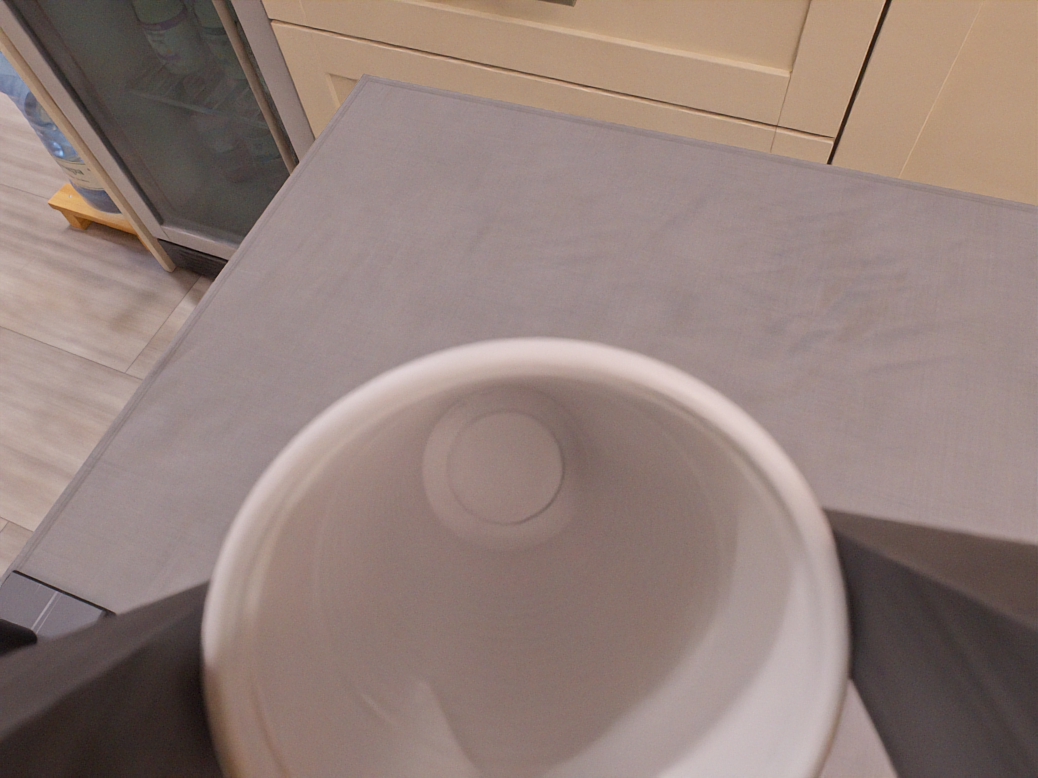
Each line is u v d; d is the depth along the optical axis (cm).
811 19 56.6
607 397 10.3
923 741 6.9
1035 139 58.1
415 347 44.3
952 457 38.5
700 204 48.5
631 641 12.5
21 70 109.9
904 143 62.0
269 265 48.4
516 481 17.5
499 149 52.4
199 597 8.7
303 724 9.2
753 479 8.5
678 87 66.1
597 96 70.4
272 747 8.5
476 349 7.6
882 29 55.2
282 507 8.1
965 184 63.6
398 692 11.4
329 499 10.0
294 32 78.9
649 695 11.3
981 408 39.8
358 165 52.6
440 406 13.7
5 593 37.1
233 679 8.0
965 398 40.2
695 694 10.5
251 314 46.4
